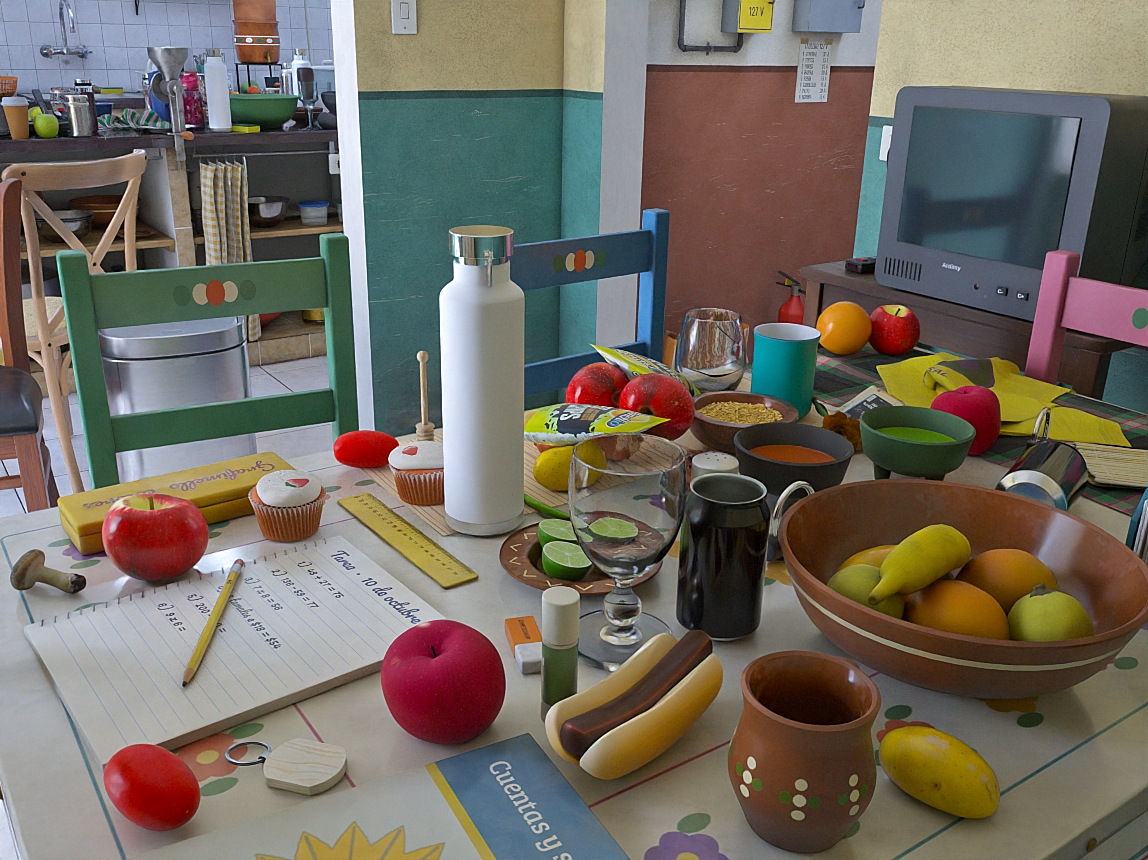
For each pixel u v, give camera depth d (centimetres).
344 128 283.8
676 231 348.7
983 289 161.9
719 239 360.8
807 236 385.2
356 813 59.3
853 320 148.9
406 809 59.7
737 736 59.4
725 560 76.2
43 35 513.7
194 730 66.9
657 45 321.8
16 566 82.8
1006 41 191.3
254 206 384.9
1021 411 129.3
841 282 187.6
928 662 67.0
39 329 263.1
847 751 55.9
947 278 166.8
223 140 359.9
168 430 141.0
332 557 89.3
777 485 98.7
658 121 330.8
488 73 292.3
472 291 87.9
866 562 78.6
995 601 72.5
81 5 519.0
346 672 73.2
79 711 68.4
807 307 196.8
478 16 285.4
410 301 300.0
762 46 345.7
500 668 66.8
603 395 118.1
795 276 388.1
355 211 288.1
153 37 541.7
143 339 225.8
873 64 377.8
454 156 294.0
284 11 574.8
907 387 138.9
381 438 108.3
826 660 61.0
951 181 162.6
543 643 67.9
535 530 93.4
